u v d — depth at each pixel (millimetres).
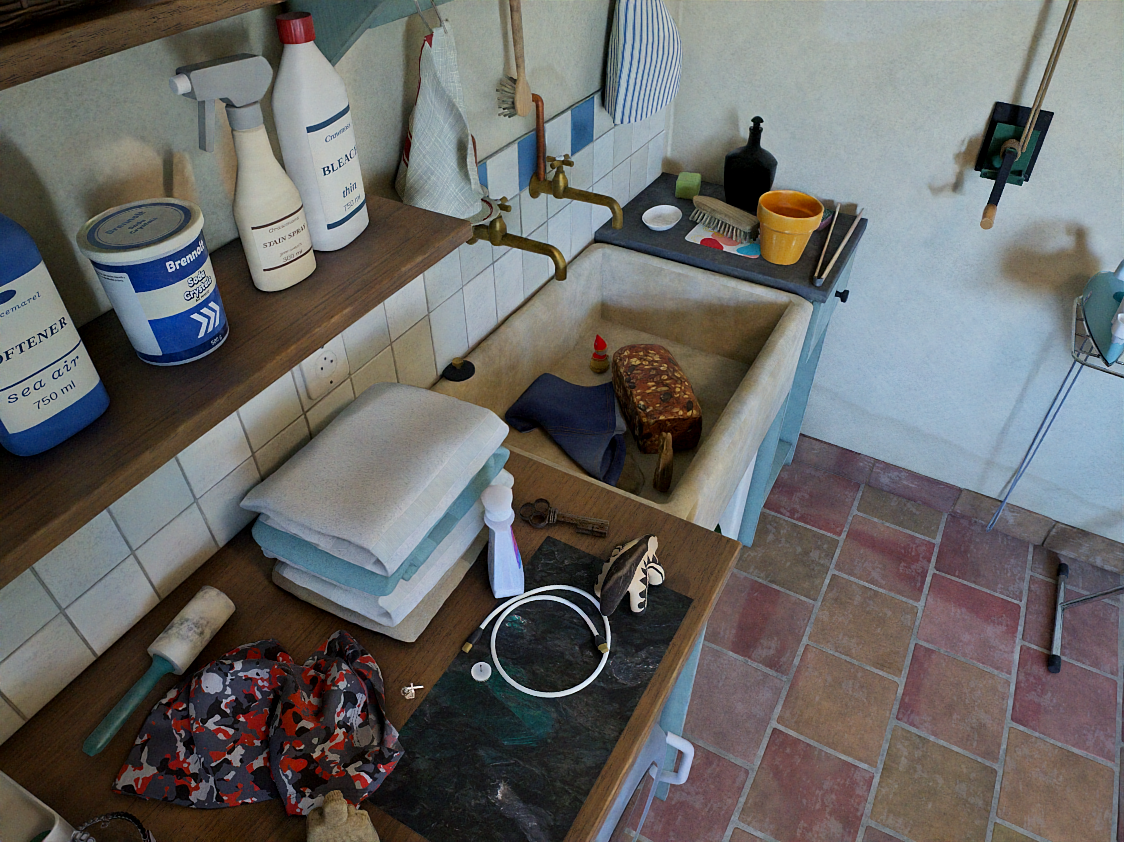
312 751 816
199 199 855
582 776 816
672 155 2083
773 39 1774
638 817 1318
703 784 1684
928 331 2002
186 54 779
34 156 679
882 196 1860
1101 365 1817
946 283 1903
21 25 462
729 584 2103
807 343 1715
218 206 881
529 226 1529
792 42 1756
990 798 1643
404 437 974
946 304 1935
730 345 1750
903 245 1904
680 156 2073
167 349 704
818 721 1794
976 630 1977
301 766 801
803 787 1675
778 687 1864
